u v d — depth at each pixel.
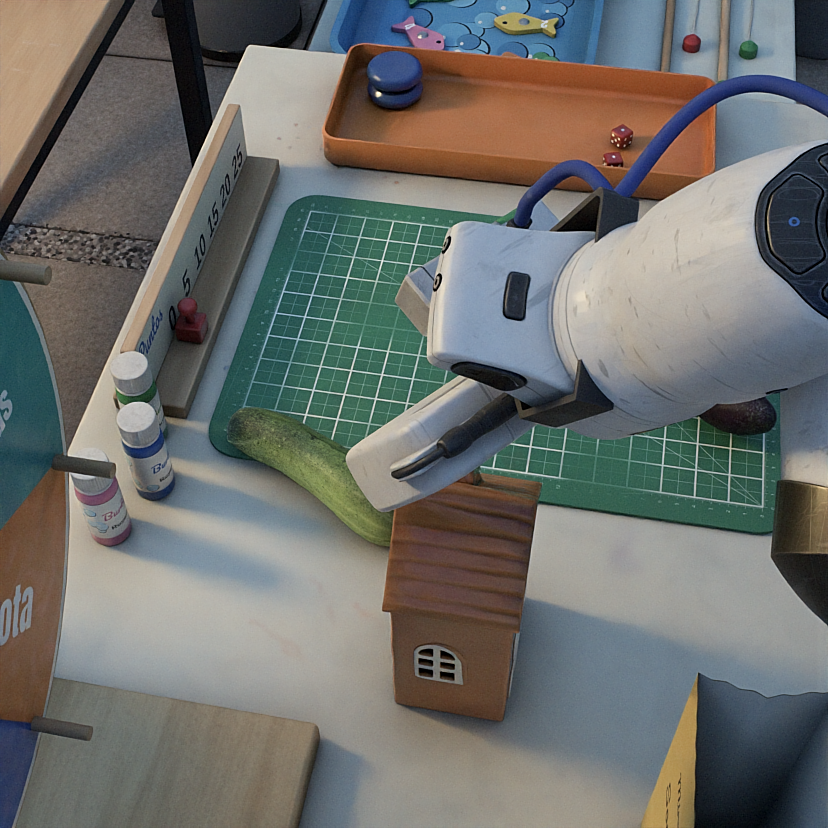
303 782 0.791
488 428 0.566
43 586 0.616
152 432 0.894
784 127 1.213
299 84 1.260
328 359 1.030
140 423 0.888
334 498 0.911
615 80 1.227
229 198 1.134
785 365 0.446
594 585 0.901
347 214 1.136
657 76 1.215
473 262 0.539
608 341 0.506
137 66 2.491
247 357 1.032
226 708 0.822
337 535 0.929
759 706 0.631
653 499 0.942
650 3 1.616
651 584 0.901
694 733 0.616
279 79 1.266
